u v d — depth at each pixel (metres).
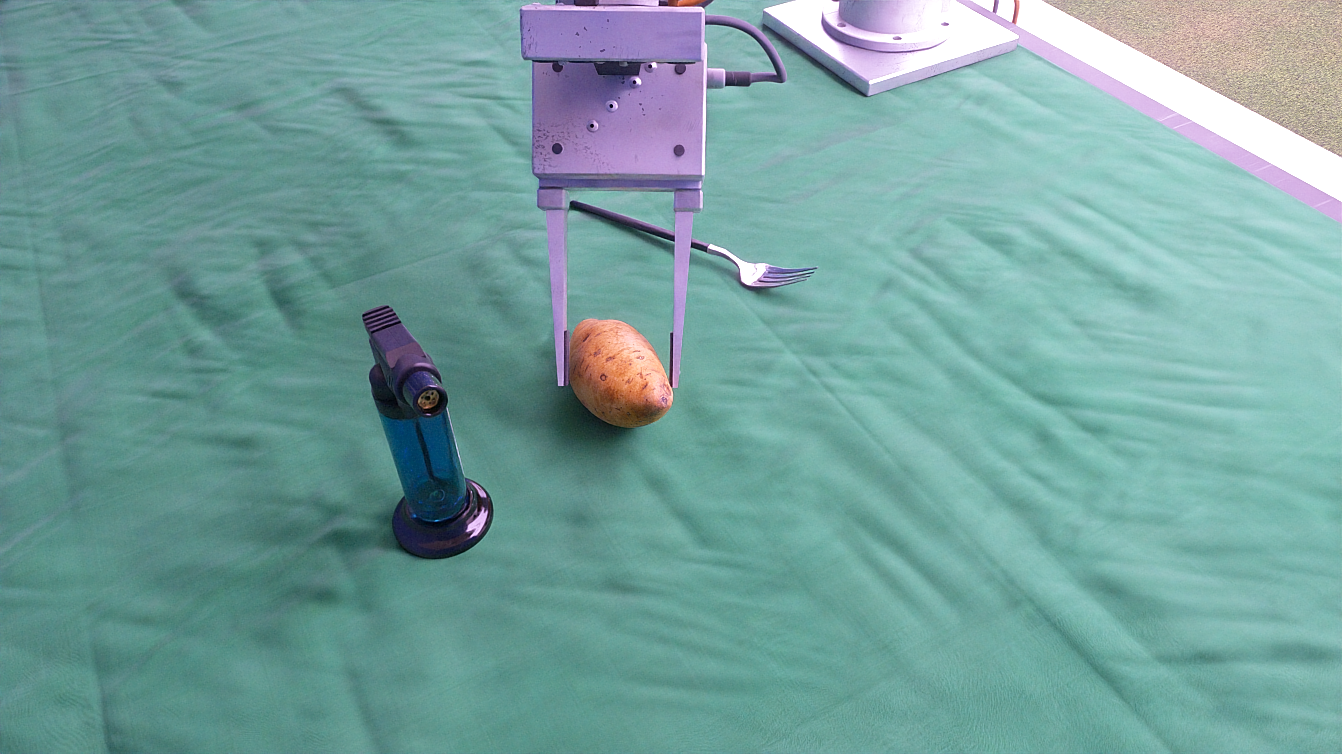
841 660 0.491
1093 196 0.769
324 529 0.556
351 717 0.475
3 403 0.633
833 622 0.507
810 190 0.783
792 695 0.479
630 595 0.521
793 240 0.737
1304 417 0.600
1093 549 0.535
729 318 0.676
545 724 0.471
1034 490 0.565
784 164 0.811
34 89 0.930
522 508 0.563
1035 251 0.721
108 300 0.704
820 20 0.963
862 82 0.883
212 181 0.811
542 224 0.758
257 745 0.466
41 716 0.479
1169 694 0.475
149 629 0.512
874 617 0.508
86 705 0.483
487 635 0.506
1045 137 0.831
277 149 0.844
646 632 0.505
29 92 0.926
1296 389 0.617
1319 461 0.575
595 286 0.704
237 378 0.645
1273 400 0.610
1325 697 0.472
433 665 0.494
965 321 0.669
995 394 0.619
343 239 0.750
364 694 0.484
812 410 0.613
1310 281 0.691
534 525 0.555
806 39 0.937
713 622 0.508
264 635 0.508
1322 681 0.478
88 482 0.584
